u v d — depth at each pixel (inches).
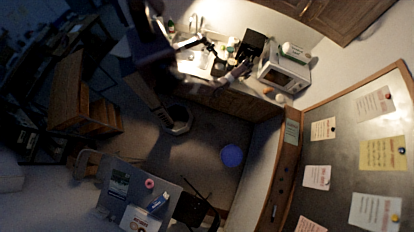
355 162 14.27
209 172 67.61
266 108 52.21
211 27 47.99
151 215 34.74
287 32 36.47
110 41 94.16
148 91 30.66
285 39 39.36
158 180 39.93
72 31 64.85
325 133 24.27
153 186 38.50
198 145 72.49
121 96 81.53
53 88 40.35
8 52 48.60
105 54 95.08
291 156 31.96
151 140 72.58
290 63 36.87
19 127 24.98
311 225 17.13
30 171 27.66
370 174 10.63
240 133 75.32
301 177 27.10
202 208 46.28
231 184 65.48
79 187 41.34
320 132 26.05
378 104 11.96
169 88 19.58
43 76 88.52
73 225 22.38
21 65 68.64
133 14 14.18
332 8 16.19
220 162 69.55
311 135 29.08
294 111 36.74
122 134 73.02
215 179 66.36
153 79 22.92
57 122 35.43
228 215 58.83
